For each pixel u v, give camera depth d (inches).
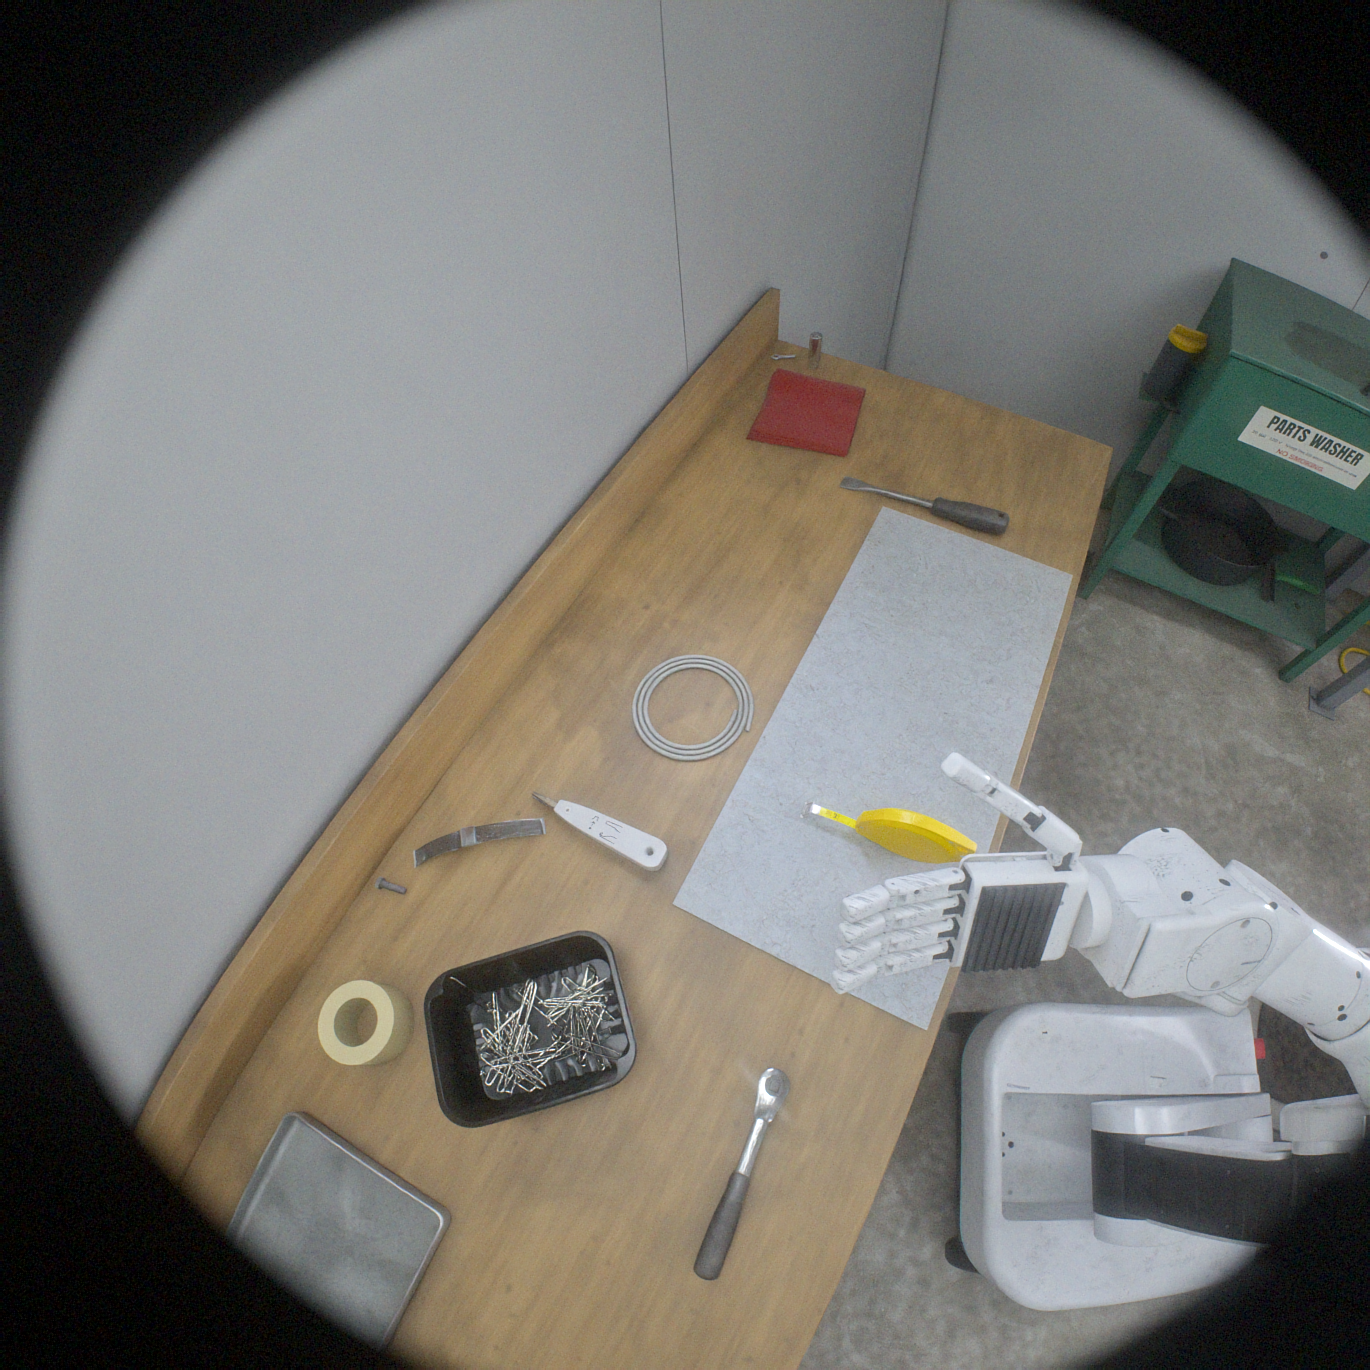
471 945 27.39
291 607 20.86
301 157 14.60
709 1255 21.48
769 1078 24.50
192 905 20.99
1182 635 77.72
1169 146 53.93
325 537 21.06
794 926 27.82
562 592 34.56
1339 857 64.08
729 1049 25.59
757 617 35.62
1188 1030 43.52
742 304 42.43
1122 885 16.36
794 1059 25.42
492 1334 20.33
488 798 30.59
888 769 31.28
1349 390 47.74
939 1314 46.12
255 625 19.80
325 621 22.45
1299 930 16.71
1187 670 75.31
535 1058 24.45
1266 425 52.74
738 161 34.21
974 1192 41.06
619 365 32.77
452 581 27.98
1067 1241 37.34
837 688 33.40
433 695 28.76
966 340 81.28
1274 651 76.75
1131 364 73.78
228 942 23.14
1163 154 54.84
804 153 40.85
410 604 26.16
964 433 42.86
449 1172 23.15
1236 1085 40.82
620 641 34.83
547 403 28.92
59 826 15.40
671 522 38.89
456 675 29.26
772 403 43.67
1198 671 75.26
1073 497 40.18
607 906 28.27
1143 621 78.65
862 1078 25.08
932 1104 54.18
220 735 19.98
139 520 15.11
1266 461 55.26
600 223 26.74
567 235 25.32
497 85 18.86
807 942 27.50
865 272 64.07
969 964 16.90
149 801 18.20
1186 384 61.34
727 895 28.43
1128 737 71.09
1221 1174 25.40
